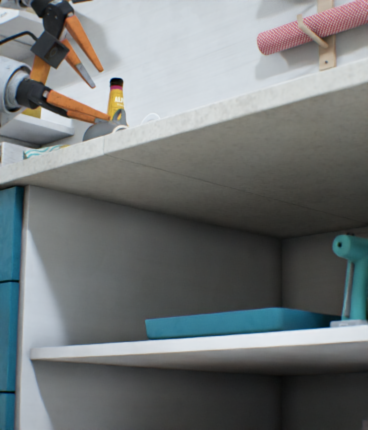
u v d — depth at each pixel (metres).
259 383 1.933
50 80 2.758
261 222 1.873
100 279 1.673
